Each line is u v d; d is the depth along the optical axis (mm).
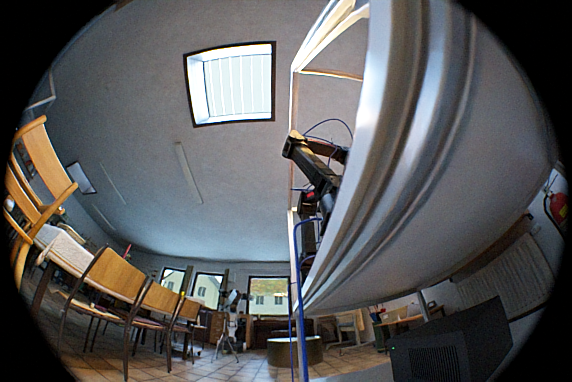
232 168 2214
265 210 2892
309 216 711
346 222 163
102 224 3154
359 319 1770
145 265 4033
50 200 1223
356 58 1110
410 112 66
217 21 708
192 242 3701
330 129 1831
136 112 1327
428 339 224
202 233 3395
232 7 588
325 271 254
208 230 3309
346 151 584
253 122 1738
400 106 69
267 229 3319
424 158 67
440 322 298
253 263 4506
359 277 326
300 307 166
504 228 265
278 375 893
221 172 2250
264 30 882
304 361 112
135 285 604
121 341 657
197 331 2572
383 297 787
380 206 108
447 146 59
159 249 4101
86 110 922
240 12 661
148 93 1190
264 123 1757
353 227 157
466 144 85
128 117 1337
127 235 3563
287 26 853
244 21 765
